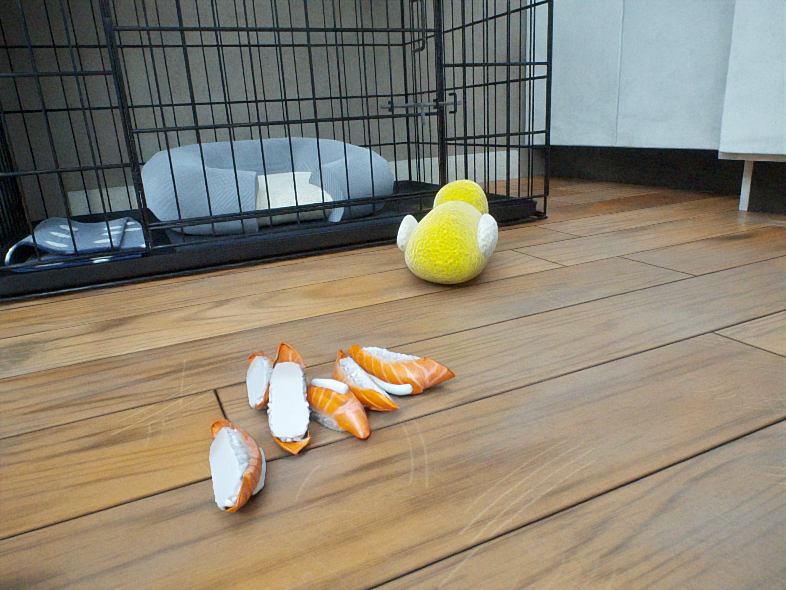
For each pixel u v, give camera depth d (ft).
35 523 1.051
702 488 1.039
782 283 2.130
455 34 5.192
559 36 4.953
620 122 4.521
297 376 1.320
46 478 1.187
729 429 1.218
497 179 5.721
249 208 2.965
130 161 2.505
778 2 2.845
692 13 3.818
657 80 4.150
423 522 0.995
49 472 1.207
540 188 4.994
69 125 4.110
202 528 1.012
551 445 1.198
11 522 1.057
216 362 1.719
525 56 5.556
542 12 5.088
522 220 3.488
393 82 5.056
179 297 2.404
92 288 2.568
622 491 1.044
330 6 4.669
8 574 0.932
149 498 1.103
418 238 2.209
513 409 1.350
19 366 1.777
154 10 4.156
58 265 2.827
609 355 1.609
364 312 2.083
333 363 1.663
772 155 3.067
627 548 0.910
